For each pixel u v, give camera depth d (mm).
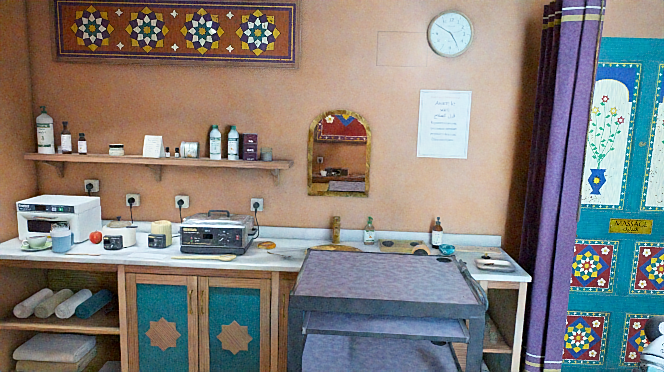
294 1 2815
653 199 2769
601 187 2770
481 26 2818
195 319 2594
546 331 2516
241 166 2799
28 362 2819
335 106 2923
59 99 2983
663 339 1160
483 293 1712
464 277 1901
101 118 2991
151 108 2970
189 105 2957
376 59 2877
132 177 3043
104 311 2868
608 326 2895
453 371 1944
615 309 2867
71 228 2759
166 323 2609
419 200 2992
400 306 1646
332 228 3042
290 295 1662
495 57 2841
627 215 2777
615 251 2825
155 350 2640
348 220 3030
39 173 3062
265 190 3021
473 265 2626
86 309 2766
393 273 1934
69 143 2908
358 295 1697
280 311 2568
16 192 2881
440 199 2986
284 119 2947
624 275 2833
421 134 2924
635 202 2764
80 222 2776
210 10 2853
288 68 2889
